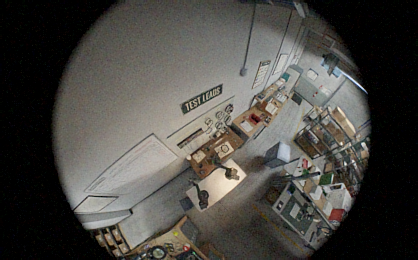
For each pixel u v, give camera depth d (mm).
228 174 1565
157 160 1205
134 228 1401
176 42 441
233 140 2012
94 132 386
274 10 497
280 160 1772
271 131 3163
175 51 486
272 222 1607
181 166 2058
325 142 1816
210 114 1329
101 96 328
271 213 1760
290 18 690
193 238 1180
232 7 381
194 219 1796
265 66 1414
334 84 2290
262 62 1239
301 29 1156
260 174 2399
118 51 259
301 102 4241
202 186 1526
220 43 630
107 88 335
